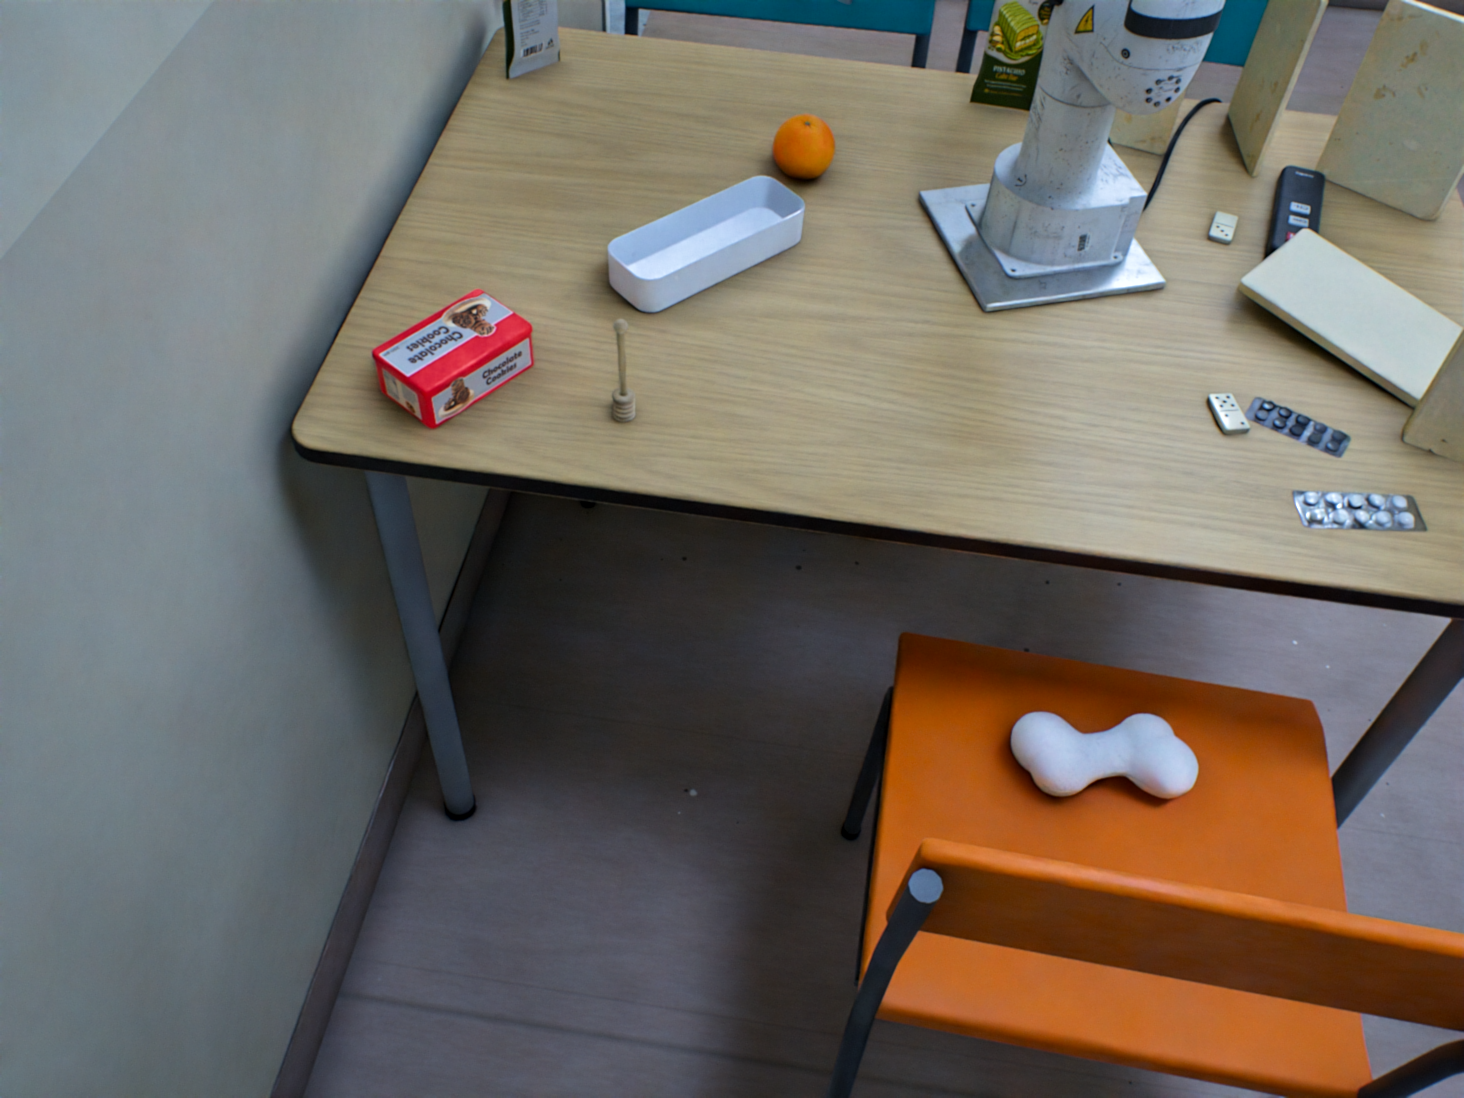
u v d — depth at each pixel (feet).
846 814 5.812
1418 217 4.754
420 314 4.175
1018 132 5.012
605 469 3.771
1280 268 4.342
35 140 2.581
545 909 5.463
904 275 4.412
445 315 3.933
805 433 3.902
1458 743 6.197
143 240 3.026
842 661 6.350
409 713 5.668
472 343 3.857
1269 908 2.654
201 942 3.871
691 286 4.253
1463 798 6.002
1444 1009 3.013
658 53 5.273
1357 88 4.630
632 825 5.731
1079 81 3.988
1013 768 4.295
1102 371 4.140
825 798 5.859
